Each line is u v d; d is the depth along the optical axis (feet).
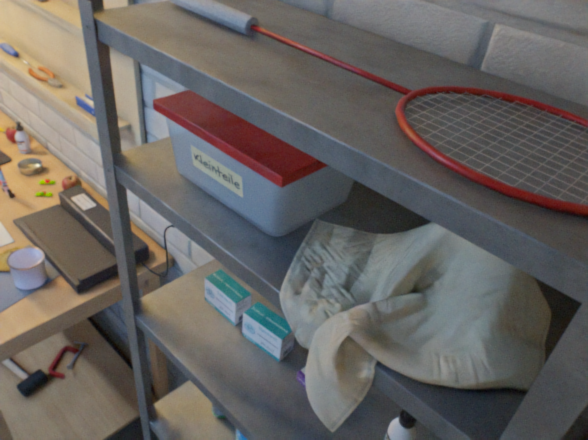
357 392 1.844
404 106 1.643
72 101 4.626
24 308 4.230
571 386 1.247
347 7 2.471
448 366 1.716
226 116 2.363
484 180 1.321
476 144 1.548
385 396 3.007
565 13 1.836
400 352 1.758
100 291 4.456
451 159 1.382
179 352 3.135
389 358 1.738
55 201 5.445
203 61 1.915
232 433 4.055
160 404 4.205
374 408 2.936
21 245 4.845
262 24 2.362
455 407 1.666
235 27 2.199
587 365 1.195
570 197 1.343
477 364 1.695
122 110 4.398
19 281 4.316
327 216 2.465
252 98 1.695
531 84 2.009
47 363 6.394
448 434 1.643
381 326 1.825
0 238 4.884
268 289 2.075
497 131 1.636
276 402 2.913
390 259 2.114
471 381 1.680
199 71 1.846
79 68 4.679
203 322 3.344
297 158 2.105
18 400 5.958
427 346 1.801
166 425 4.062
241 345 3.219
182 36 2.127
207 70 1.845
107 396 6.097
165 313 3.378
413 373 1.719
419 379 1.717
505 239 1.234
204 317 3.379
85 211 5.041
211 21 2.332
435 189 1.321
